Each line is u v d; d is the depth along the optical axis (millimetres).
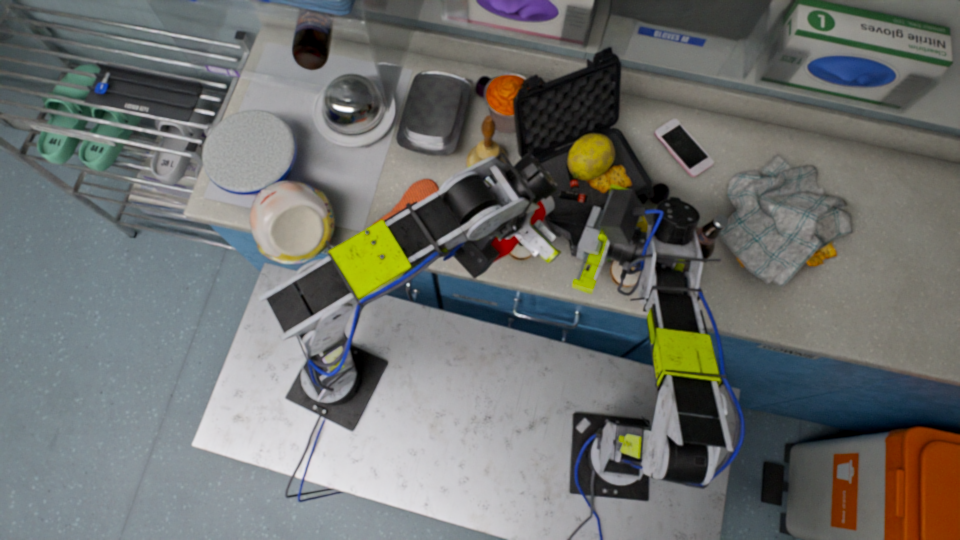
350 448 1085
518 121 1029
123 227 2003
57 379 1918
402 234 713
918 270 1128
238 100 1225
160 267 2046
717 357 1329
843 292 1112
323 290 697
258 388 1117
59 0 1386
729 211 1161
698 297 835
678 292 832
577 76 1011
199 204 1149
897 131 1156
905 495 1275
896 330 1089
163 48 1366
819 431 1902
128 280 2029
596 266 904
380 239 708
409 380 1126
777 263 1082
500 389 1123
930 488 1264
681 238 852
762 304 1102
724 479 1077
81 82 1521
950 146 1160
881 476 1379
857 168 1197
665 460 685
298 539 1778
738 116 1226
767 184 1093
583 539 1041
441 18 1154
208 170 1066
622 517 1054
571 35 1013
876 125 1154
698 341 756
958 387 1146
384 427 1098
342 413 1090
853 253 1137
